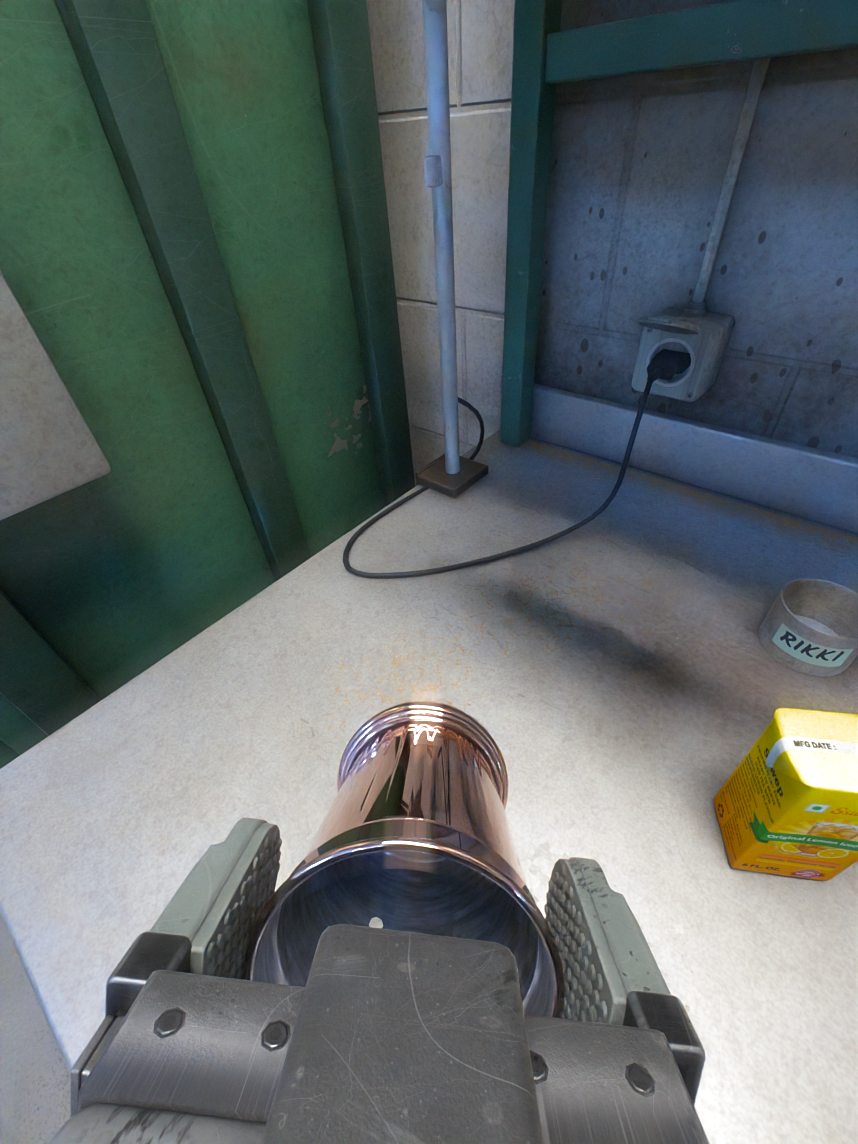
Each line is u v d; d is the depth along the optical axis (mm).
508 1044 64
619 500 561
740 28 344
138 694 400
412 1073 60
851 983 244
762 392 500
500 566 489
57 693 466
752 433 526
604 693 375
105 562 477
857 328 429
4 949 1002
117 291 400
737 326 483
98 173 363
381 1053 62
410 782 160
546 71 426
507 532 529
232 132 417
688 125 427
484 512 559
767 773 250
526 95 440
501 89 501
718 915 268
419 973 72
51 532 432
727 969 251
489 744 219
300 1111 55
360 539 535
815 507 503
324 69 443
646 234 490
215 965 110
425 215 630
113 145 357
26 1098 841
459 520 550
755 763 262
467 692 383
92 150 355
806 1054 227
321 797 329
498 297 627
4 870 307
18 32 308
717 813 303
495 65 493
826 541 487
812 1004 240
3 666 422
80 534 450
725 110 408
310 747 356
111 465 447
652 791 319
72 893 295
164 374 451
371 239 534
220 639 439
